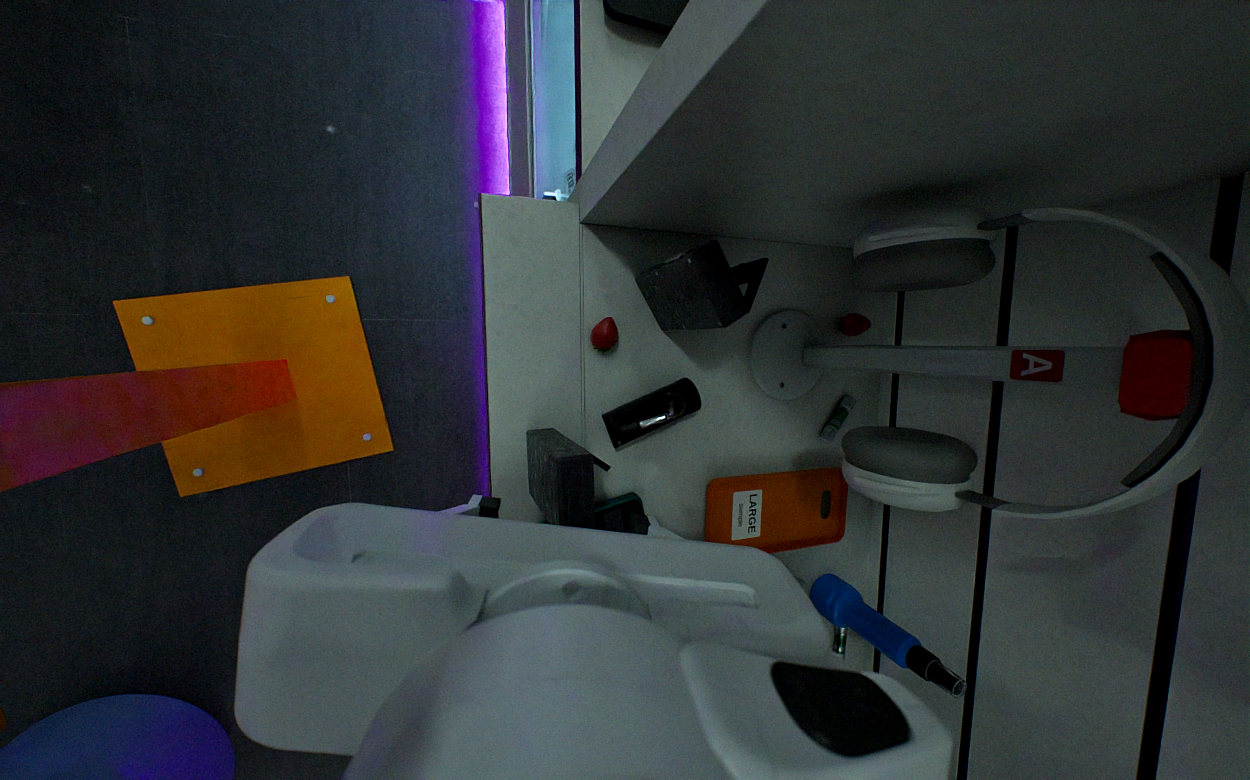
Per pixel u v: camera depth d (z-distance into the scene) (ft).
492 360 1.171
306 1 3.315
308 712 0.399
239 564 3.544
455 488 4.033
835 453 1.597
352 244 3.573
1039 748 1.197
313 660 0.393
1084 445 1.085
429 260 3.769
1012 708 1.255
